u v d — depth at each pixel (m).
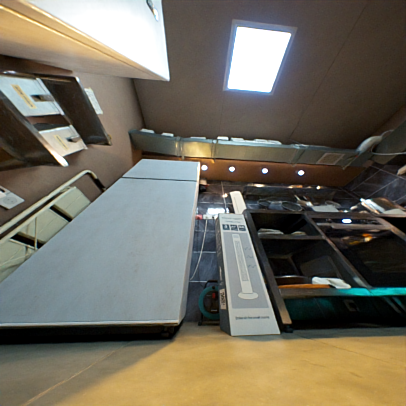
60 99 0.884
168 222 0.869
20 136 0.642
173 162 1.694
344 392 0.182
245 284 0.656
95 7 0.353
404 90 1.899
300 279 0.788
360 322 0.808
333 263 0.920
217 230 1.021
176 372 0.242
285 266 1.292
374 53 1.613
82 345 0.412
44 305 0.495
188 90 1.875
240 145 1.929
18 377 0.232
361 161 2.171
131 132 1.795
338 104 2.025
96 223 0.821
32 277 0.565
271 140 2.336
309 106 2.042
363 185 2.456
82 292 0.535
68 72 0.958
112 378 0.225
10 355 0.336
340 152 2.037
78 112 0.944
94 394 0.185
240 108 2.054
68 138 0.786
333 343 0.401
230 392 0.185
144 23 0.610
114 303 0.514
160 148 1.955
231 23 1.430
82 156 1.115
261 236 0.941
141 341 0.449
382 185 2.198
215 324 0.802
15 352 0.357
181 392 0.187
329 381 0.208
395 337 0.460
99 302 0.514
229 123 2.223
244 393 0.183
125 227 0.812
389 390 0.185
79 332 0.501
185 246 0.736
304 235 1.000
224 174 2.507
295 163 2.173
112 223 0.830
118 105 1.521
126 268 0.621
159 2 0.759
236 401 0.168
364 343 0.397
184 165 1.641
